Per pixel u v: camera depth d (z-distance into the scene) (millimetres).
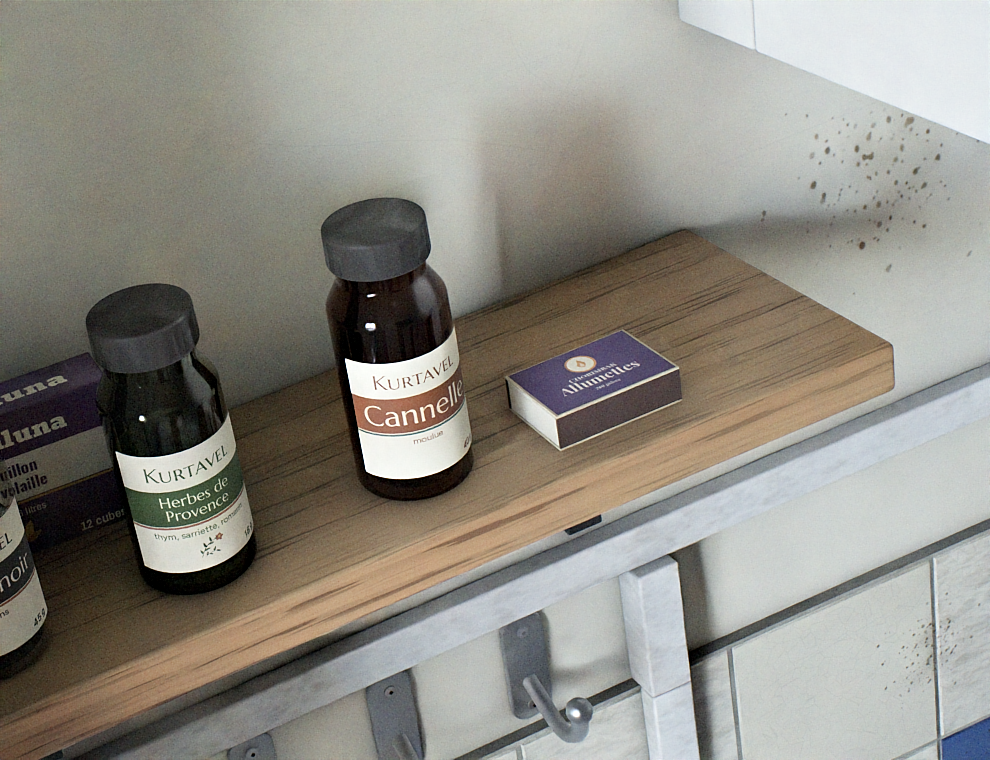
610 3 774
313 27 727
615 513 879
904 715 995
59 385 693
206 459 644
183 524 652
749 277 782
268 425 756
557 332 774
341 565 667
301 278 767
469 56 758
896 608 963
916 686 990
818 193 853
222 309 758
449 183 777
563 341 767
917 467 943
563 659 901
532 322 785
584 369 718
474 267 797
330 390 770
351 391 677
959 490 960
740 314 759
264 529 695
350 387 677
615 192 811
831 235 866
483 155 778
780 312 754
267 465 731
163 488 645
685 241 819
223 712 819
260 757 849
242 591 665
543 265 811
